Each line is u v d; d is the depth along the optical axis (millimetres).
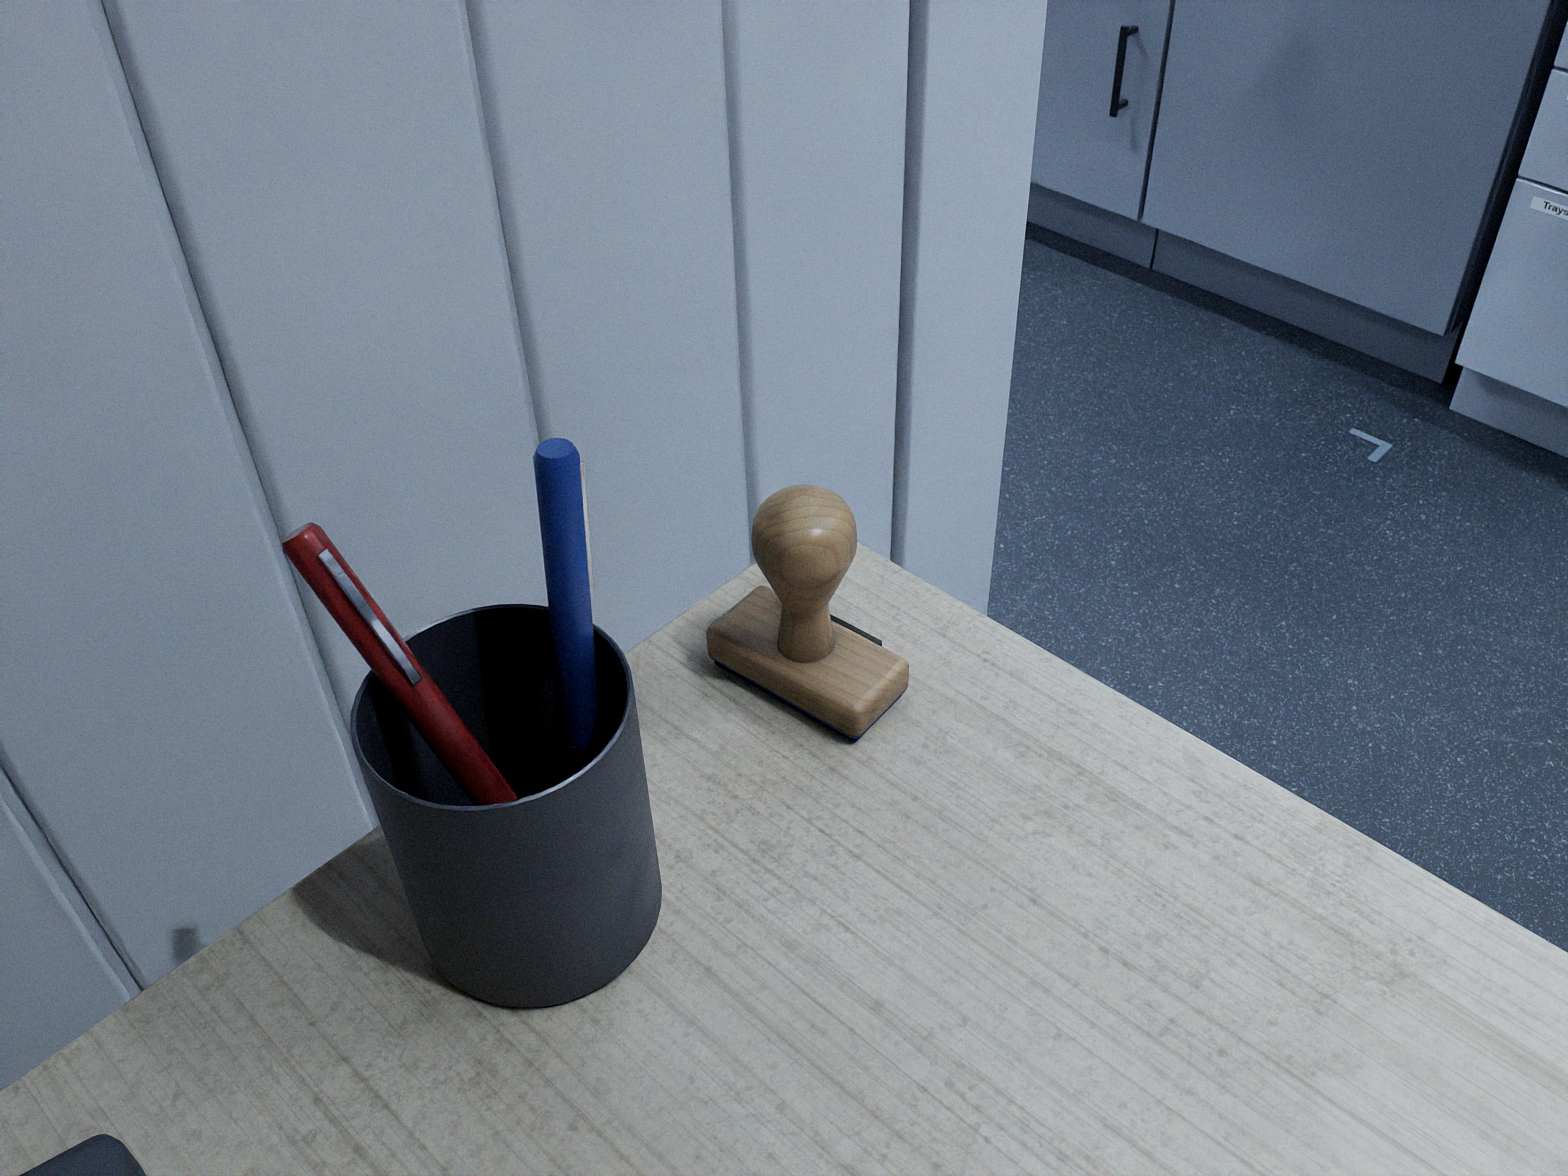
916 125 663
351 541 526
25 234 384
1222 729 1413
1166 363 1915
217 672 507
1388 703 1434
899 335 748
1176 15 1798
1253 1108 339
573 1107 344
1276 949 373
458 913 336
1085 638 1516
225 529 481
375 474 520
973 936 378
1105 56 1905
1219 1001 361
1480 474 1718
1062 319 2005
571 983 359
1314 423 1804
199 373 446
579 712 353
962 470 849
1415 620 1525
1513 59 1533
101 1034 360
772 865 398
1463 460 1740
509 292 536
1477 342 1686
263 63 413
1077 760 424
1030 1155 332
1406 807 1332
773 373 675
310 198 446
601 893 344
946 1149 333
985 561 933
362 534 529
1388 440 1774
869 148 649
